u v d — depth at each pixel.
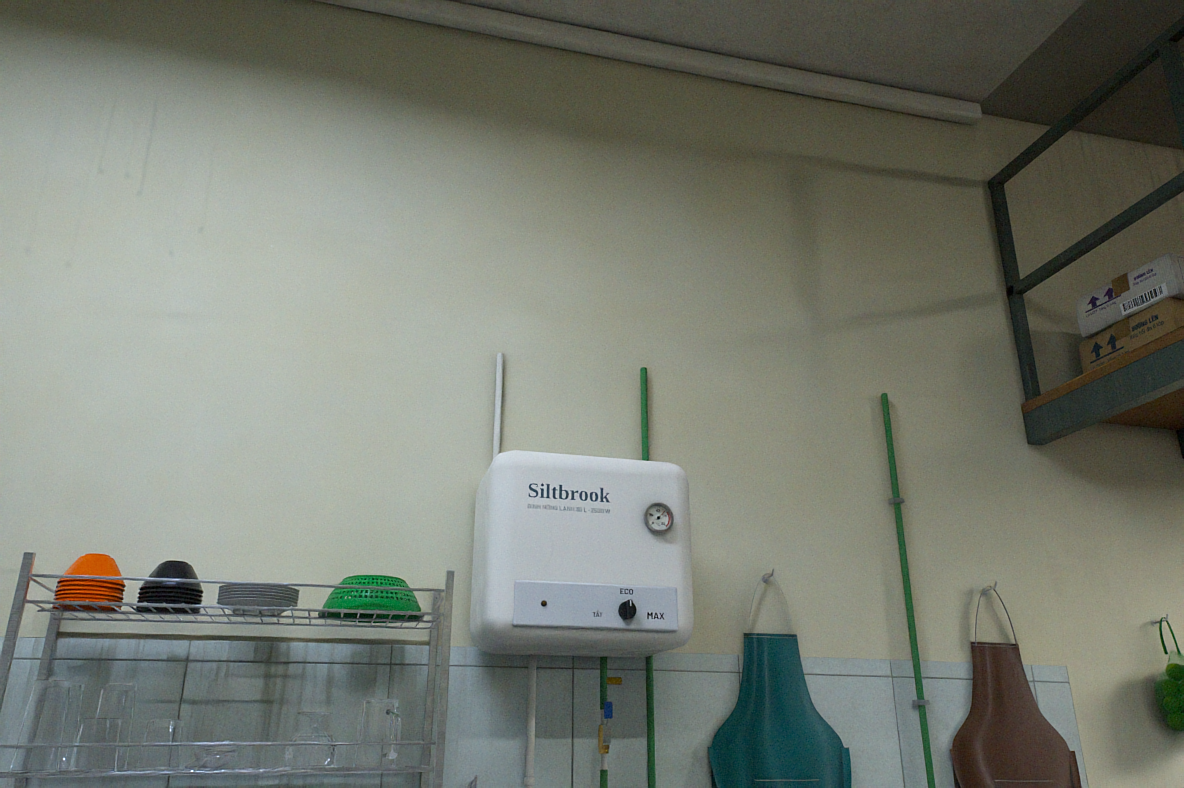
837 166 2.817
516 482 1.902
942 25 2.685
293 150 2.359
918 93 2.939
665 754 2.092
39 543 1.910
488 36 2.640
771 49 2.772
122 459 2.005
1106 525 2.623
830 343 2.590
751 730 2.134
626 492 1.957
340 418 2.157
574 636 1.840
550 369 2.339
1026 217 2.948
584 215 2.522
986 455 2.599
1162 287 2.440
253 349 2.159
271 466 2.080
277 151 2.347
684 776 2.087
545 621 1.818
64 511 1.942
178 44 2.376
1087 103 2.575
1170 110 3.047
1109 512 2.641
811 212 2.731
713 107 2.769
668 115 2.714
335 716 1.943
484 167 2.490
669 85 2.753
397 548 2.091
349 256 2.301
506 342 2.333
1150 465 2.737
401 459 2.162
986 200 2.928
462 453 2.205
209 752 1.862
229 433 2.081
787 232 2.683
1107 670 2.465
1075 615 2.497
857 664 2.286
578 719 2.068
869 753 2.218
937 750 2.265
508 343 2.333
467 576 2.110
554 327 2.383
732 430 2.416
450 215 2.414
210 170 2.282
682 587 1.922
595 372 2.370
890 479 2.491
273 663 1.946
